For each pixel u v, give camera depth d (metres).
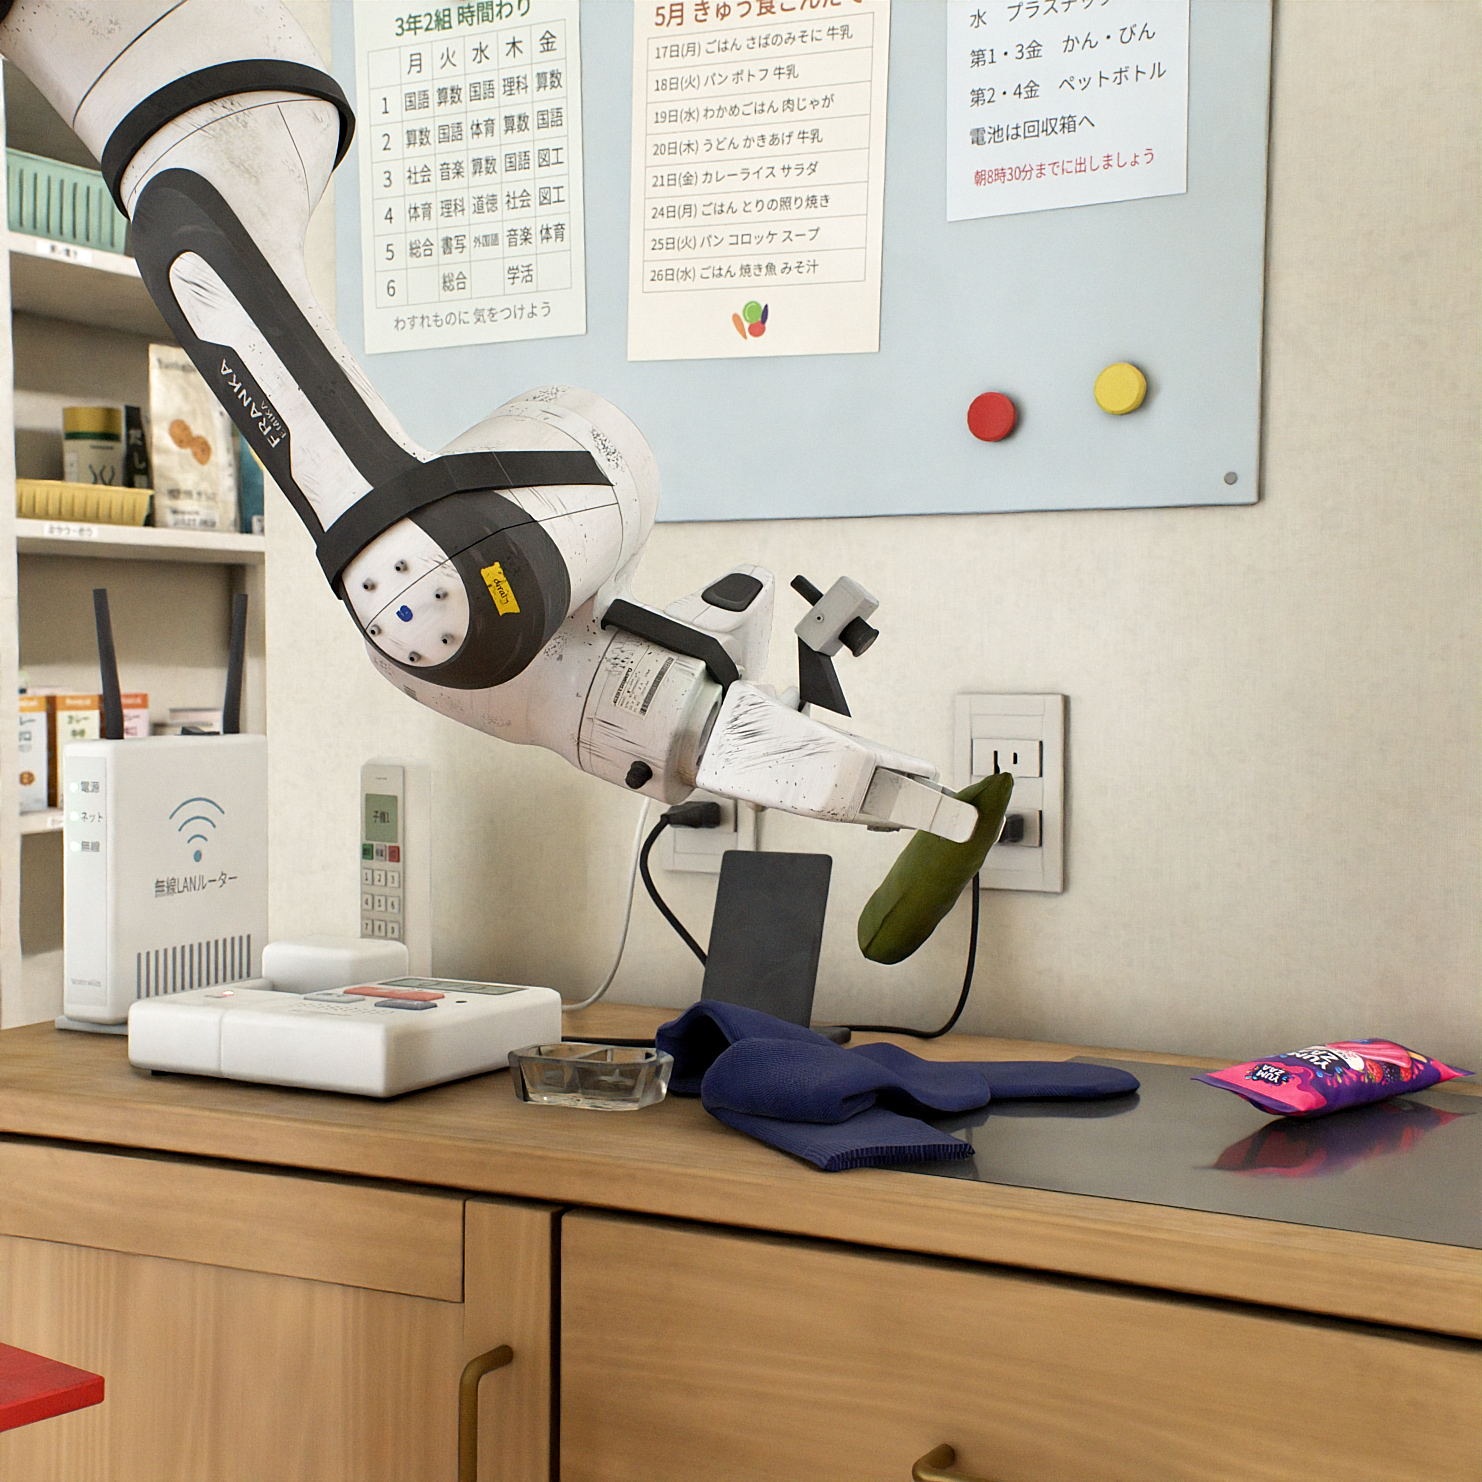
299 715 1.845
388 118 1.775
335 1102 1.337
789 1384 1.146
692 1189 1.169
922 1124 1.225
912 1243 1.112
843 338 1.598
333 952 1.491
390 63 1.772
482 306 1.740
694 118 1.648
